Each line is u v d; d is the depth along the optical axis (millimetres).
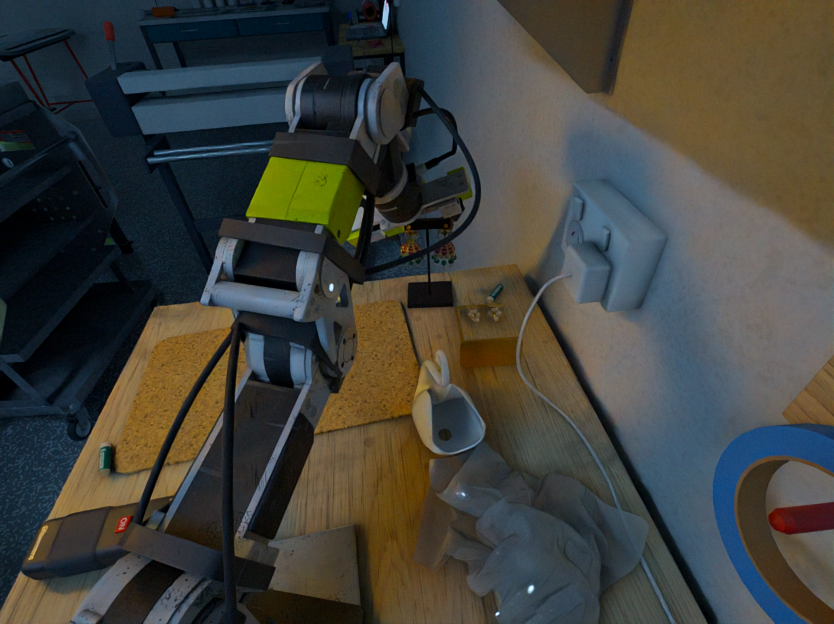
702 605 380
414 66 1892
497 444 472
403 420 501
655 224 379
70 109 4450
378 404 514
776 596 210
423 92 389
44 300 1607
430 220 570
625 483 432
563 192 556
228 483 214
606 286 407
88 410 1655
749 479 227
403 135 438
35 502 1385
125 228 2731
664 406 399
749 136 274
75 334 1805
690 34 312
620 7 383
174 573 234
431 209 505
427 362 470
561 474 443
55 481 1438
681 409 375
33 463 1493
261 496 271
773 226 266
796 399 245
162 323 652
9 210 1348
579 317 555
